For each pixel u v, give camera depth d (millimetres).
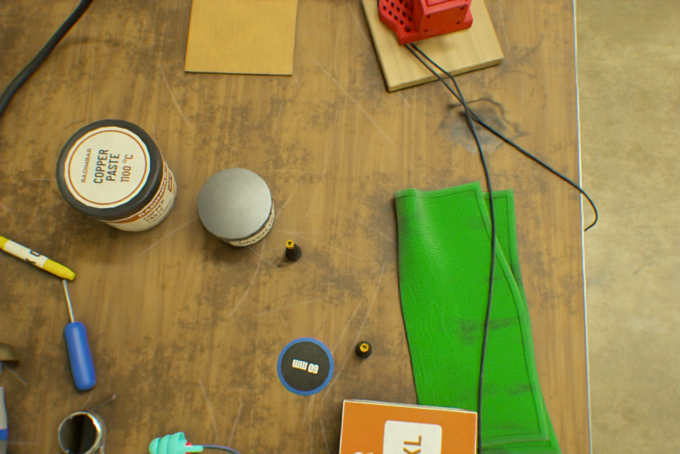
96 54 771
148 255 711
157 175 636
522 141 729
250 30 768
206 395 673
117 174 637
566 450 650
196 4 779
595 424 1508
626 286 1582
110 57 770
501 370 667
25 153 744
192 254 710
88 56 771
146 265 708
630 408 1514
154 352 686
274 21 770
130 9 784
